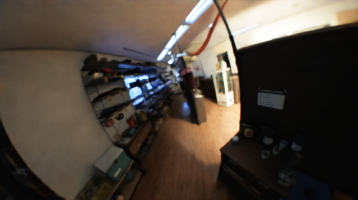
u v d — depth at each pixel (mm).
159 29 1281
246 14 910
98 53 1214
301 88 147
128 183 828
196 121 2286
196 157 1195
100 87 1197
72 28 453
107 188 503
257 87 440
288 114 235
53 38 364
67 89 671
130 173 921
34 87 285
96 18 539
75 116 713
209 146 1319
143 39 1473
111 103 1358
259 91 431
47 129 353
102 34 833
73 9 289
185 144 1593
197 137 1674
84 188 384
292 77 191
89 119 894
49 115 411
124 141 1097
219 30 1738
